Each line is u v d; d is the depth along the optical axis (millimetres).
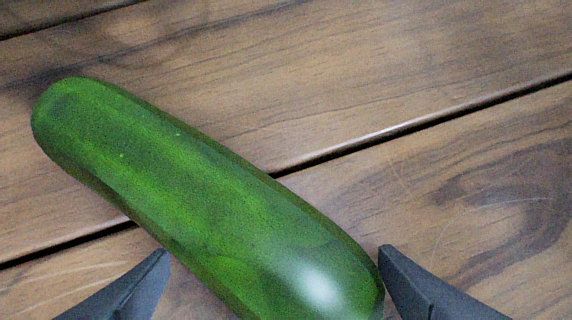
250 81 201
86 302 101
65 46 204
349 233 181
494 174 192
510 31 215
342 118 197
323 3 216
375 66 206
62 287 171
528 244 183
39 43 204
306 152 192
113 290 108
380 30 213
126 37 206
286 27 211
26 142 189
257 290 126
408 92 203
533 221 186
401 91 203
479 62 209
